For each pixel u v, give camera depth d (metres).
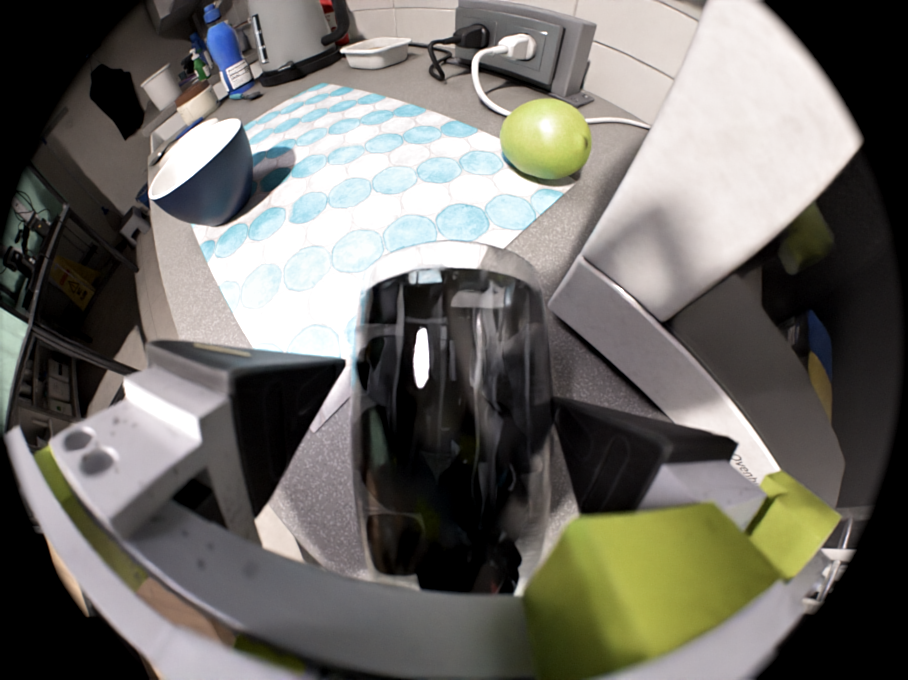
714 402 0.091
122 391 0.790
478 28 0.221
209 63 0.602
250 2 0.170
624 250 0.086
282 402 0.054
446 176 0.206
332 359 0.085
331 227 0.188
